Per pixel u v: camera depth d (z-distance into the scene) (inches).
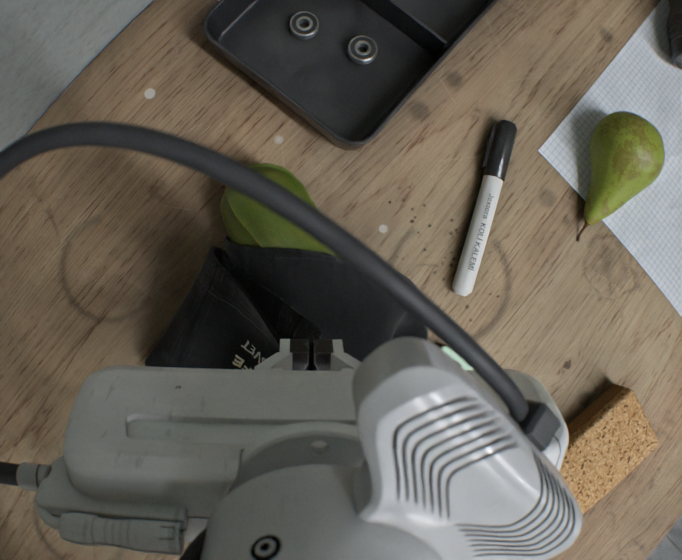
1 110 12.90
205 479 6.81
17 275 14.83
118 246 15.10
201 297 13.52
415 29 14.90
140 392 8.43
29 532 14.90
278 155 15.45
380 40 15.53
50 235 14.91
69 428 7.41
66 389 15.00
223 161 4.55
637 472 16.58
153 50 15.08
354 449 7.09
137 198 15.12
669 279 16.53
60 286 14.96
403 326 14.84
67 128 4.38
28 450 14.90
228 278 12.92
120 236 15.10
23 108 13.81
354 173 15.63
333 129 15.45
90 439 7.18
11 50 11.39
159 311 15.22
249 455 7.06
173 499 6.86
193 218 15.27
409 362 4.92
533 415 5.81
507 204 16.02
